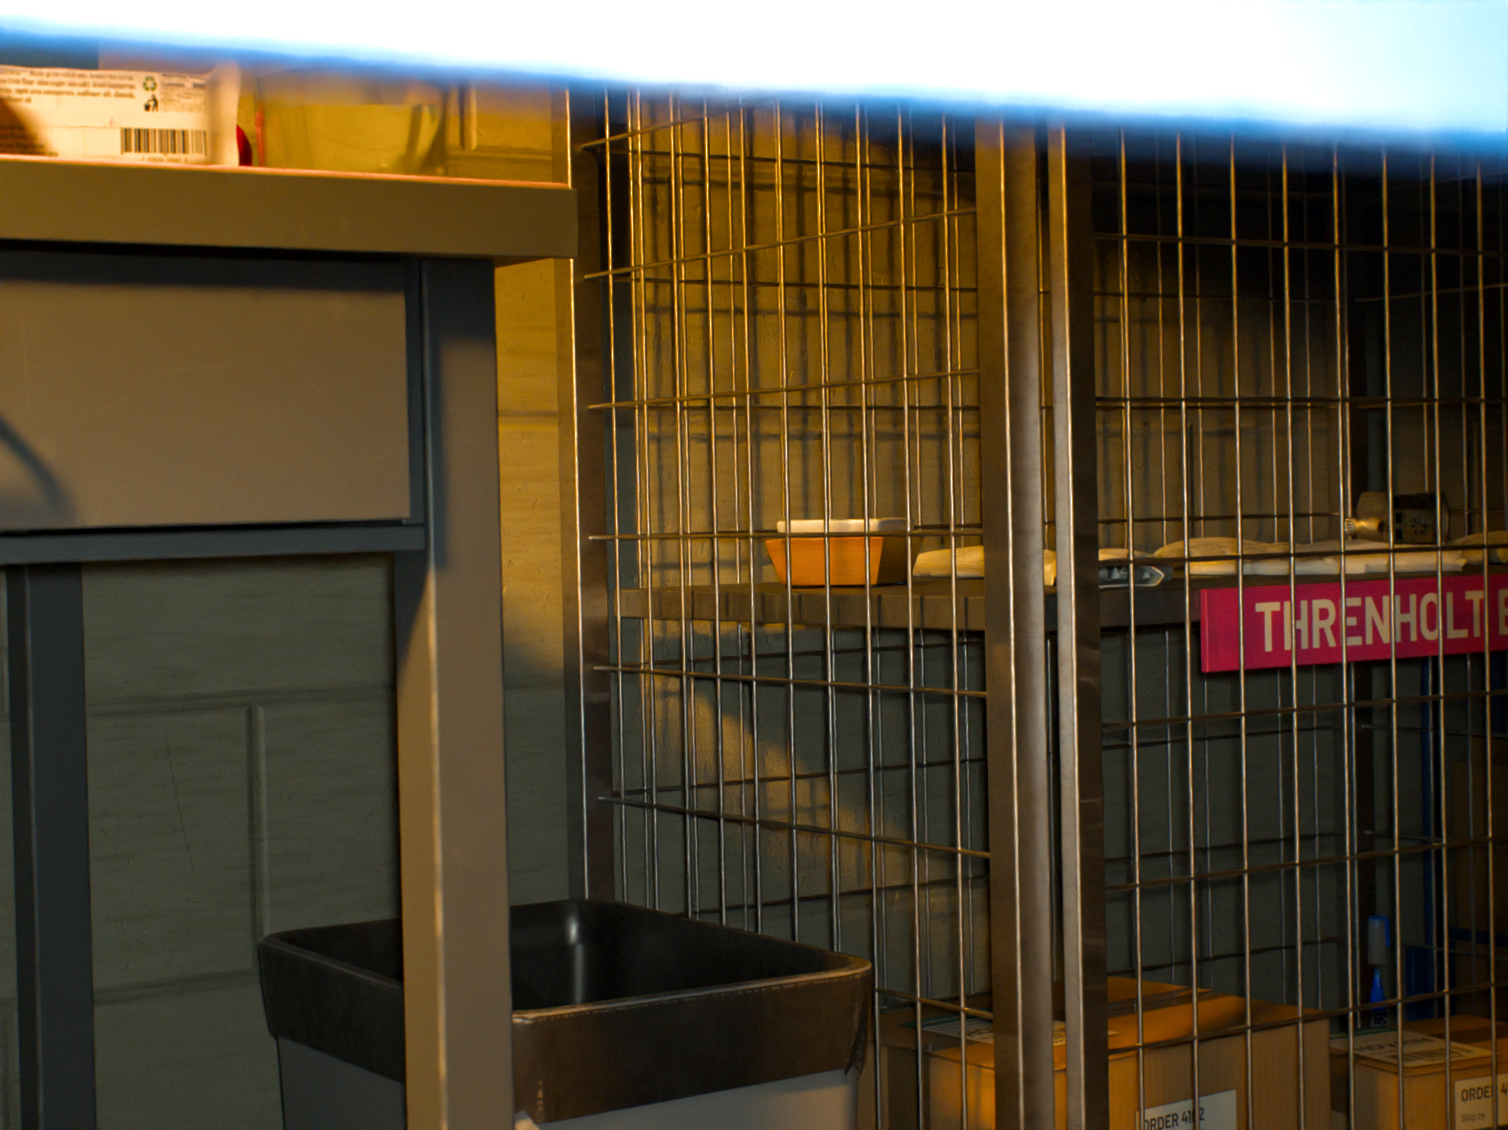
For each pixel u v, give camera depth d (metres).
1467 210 2.907
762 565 2.398
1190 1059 2.046
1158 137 0.217
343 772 2.172
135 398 1.305
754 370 2.392
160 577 2.085
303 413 1.354
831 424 2.439
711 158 2.324
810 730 2.427
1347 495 2.740
